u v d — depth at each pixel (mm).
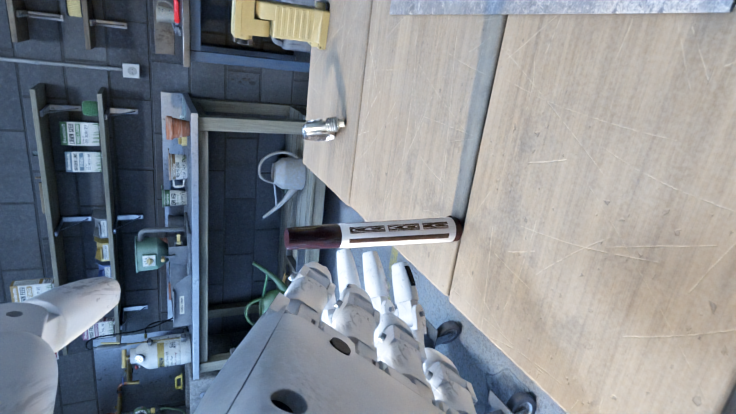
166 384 3323
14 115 2412
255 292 3341
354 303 173
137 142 2681
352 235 324
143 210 2831
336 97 597
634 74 230
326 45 623
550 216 281
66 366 2996
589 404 261
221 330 3351
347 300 168
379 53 481
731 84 192
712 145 199
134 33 2485
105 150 2407
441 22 378
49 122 2481
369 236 329
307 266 180
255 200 3094
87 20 2182
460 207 363
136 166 2726
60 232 2643
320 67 648
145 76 2577
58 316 111
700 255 205
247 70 2778
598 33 247
